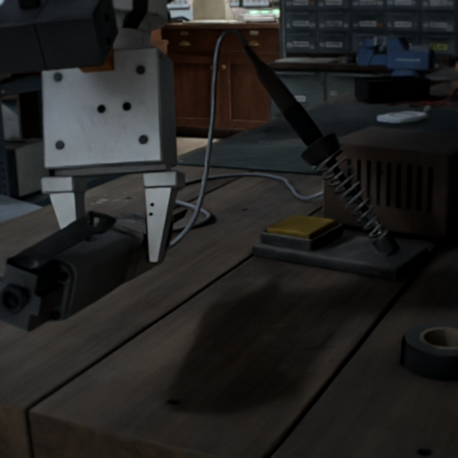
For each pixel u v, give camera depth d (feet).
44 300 1.549
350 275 2.441
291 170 3.819
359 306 2.202
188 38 21.315
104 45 1.519
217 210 3.209
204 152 4.302
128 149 1.874
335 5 13.303
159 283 2.428
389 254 2.494
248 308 2.215
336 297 2.272
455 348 1.775
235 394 1.742
